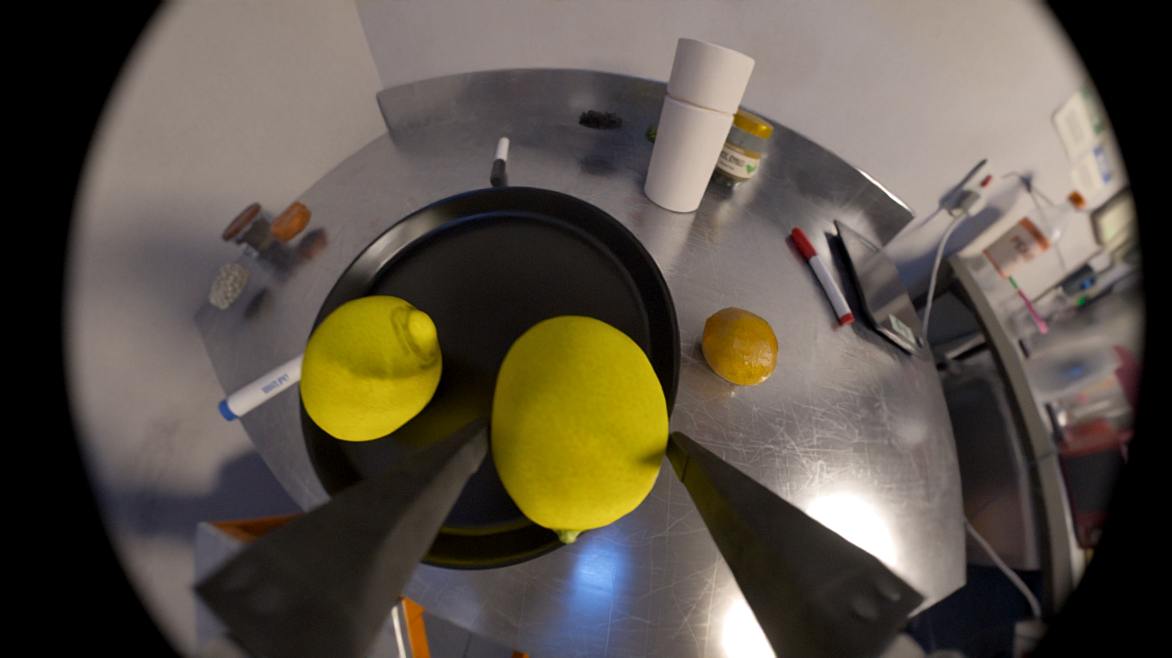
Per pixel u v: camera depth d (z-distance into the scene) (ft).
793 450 0.436
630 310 0.580
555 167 0.889
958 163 0.469
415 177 0.840
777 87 0.764
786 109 0.834
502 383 0.273
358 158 1.008
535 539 0.293
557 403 0.224
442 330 0.508
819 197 1.044
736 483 0.176
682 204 0.766
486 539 0.299
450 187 0.794
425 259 0.605
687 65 0.412
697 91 0.450
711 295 0.630
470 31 0.786
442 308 0.535
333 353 0.218
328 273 0.552
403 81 1.030
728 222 0.814
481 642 1.358
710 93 0.442
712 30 0.652
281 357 0.389
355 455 0.335
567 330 0.293
